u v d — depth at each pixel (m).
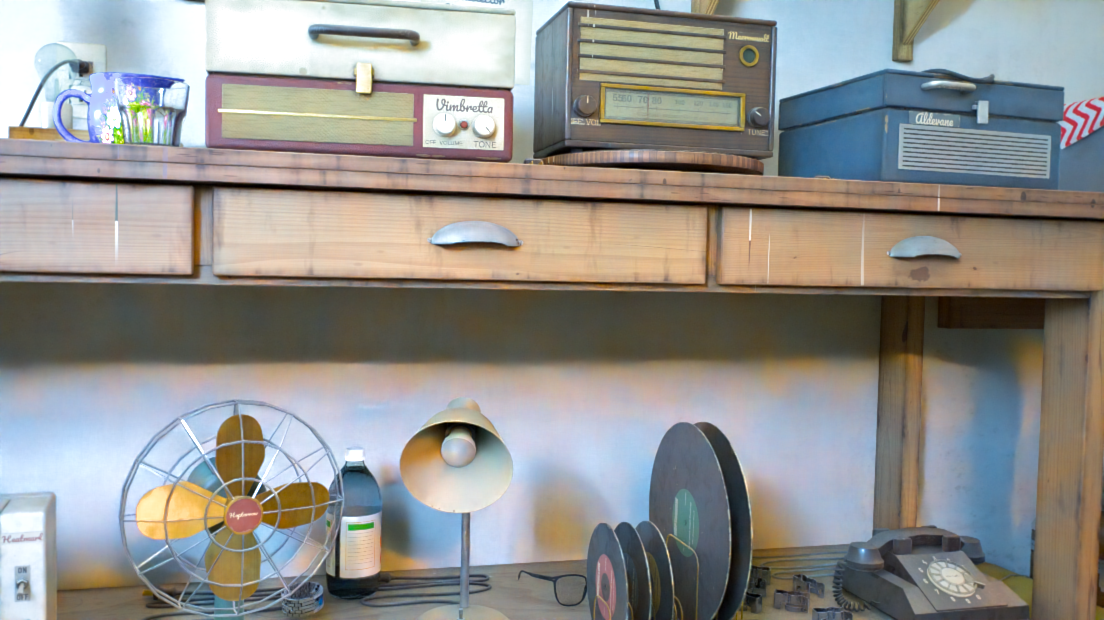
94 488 1.577
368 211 1.129
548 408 1.766
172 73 1.575
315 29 1.124
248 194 1.095
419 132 1.185
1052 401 1.486
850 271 1.294
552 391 1.766
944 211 1.303
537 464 1.766
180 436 1.606
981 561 1.596
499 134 1.203
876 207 1.274
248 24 1.142
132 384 1.583
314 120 1.160
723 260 1.247
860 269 1.298
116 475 1.584
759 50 1.405
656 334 1.812
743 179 1.223
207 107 1.140
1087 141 1.794
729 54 1.393
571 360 1.772
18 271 1.041
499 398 1.741
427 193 1.175
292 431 1.652
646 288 1.240
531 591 1.602
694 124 1.385
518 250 1.177
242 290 1.620
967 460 2.000
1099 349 1.425
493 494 1.247
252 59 1.145
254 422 1.232
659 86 1.369
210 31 1.134
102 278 1.076
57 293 1.548
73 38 1.535
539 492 1.769
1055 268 1.377
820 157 1.526
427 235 1.148
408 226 1.142
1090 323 1.419
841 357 1.913
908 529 1.593
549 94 1.414
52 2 1.525
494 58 1.197
